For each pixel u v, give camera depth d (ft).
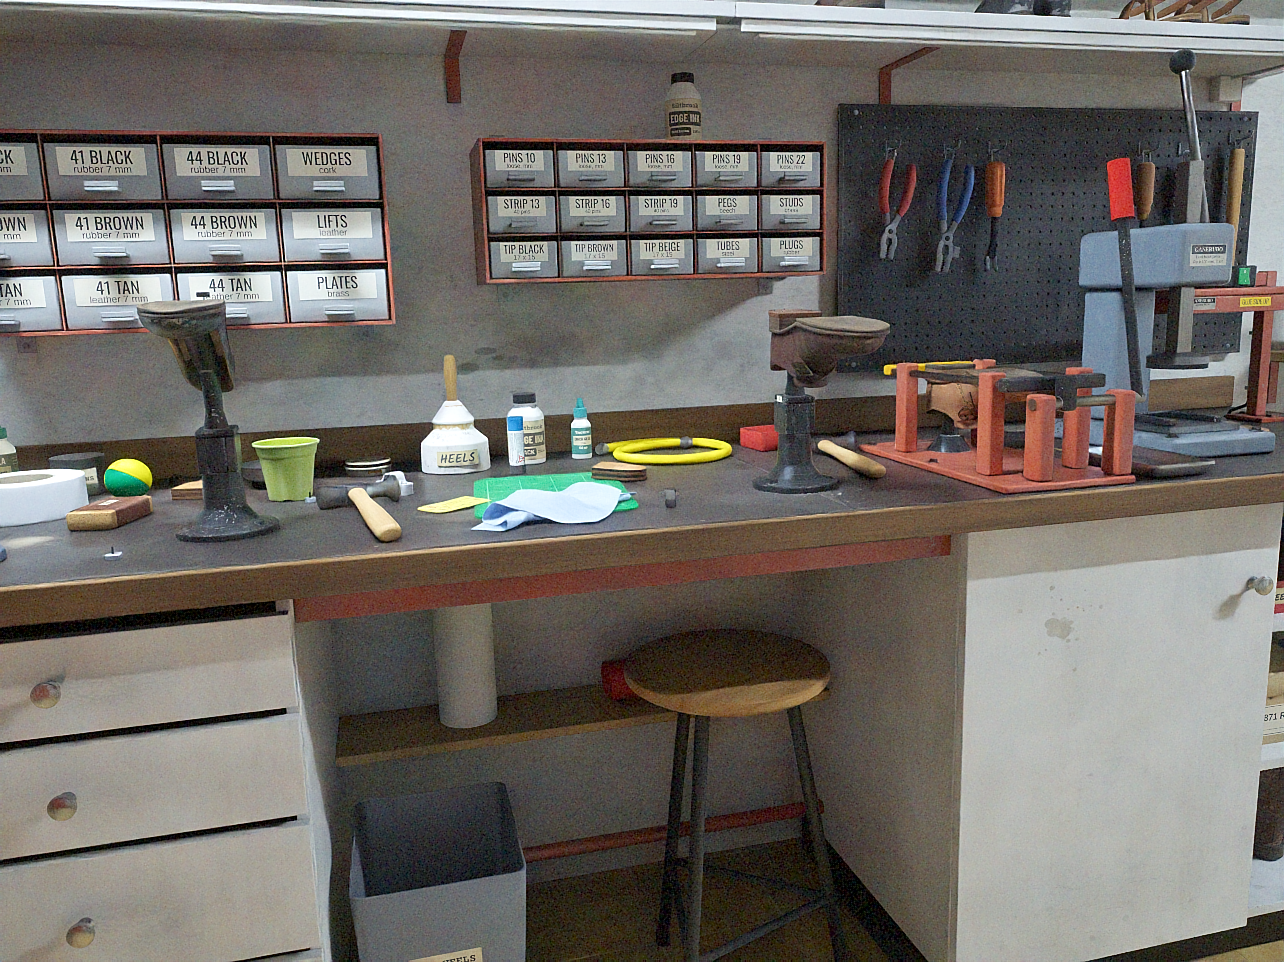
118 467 4.892
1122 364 5.798
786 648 5.235
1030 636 4.753
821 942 5.925
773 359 4.676
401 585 3.772
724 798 6.866
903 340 6.543
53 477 4.635
